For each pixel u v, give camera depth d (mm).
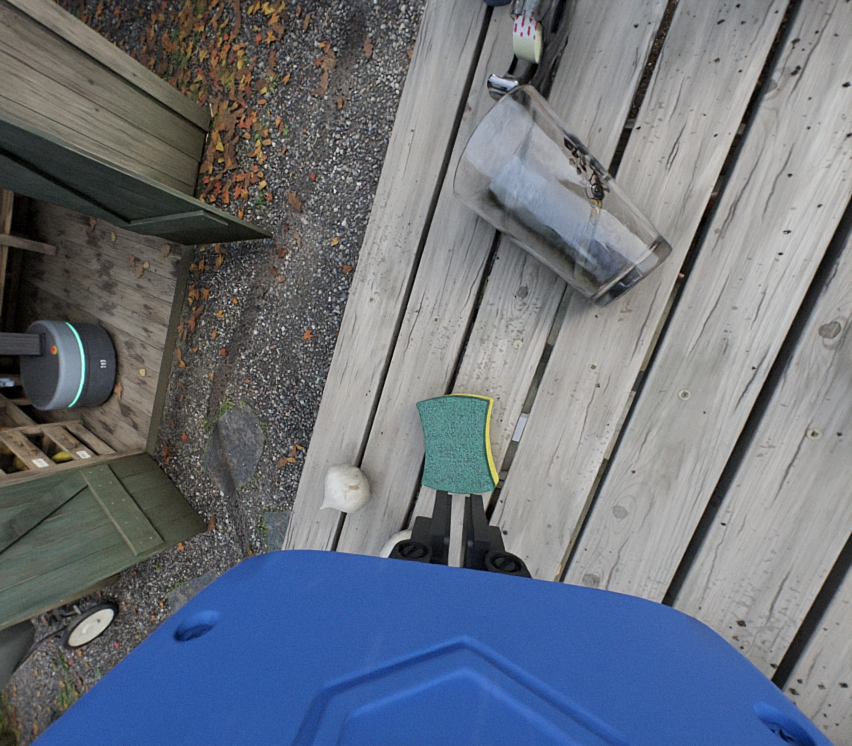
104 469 1609
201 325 1672
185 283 1713
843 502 215
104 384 1890
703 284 241
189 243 1614
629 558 263
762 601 232
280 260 1460
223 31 1568
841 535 216
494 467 301
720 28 235
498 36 295
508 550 300
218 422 1632
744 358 233
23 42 1079
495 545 113
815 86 216
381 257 345
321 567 63
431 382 326
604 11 262
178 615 51
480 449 281
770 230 226
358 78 1289
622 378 263
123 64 1282
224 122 1567
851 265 212
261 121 1486
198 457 1704
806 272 220
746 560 235
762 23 226
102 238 2004
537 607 57
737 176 233
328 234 1355
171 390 1787
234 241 1528
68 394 1773
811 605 230
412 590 58
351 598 55
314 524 388
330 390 375
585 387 273
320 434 382
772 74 225
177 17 1691
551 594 61
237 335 1578
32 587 1141
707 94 238
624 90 258
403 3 1207
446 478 293
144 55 1804
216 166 1615
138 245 1861
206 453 1672
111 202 1166
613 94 261
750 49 229
